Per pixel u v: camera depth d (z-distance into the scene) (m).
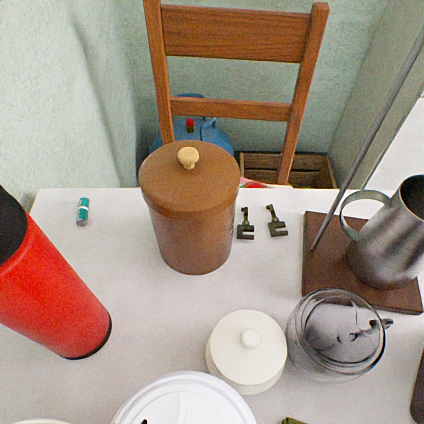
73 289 0.268
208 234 0.337
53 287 0.238
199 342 0.369
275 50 0.661
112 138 0.932
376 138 1.057
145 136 1.401
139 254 0.429
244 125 1.371
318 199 0.494
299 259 0.434
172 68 1.148
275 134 1.416
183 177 0.303
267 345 0.294
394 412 0.336
